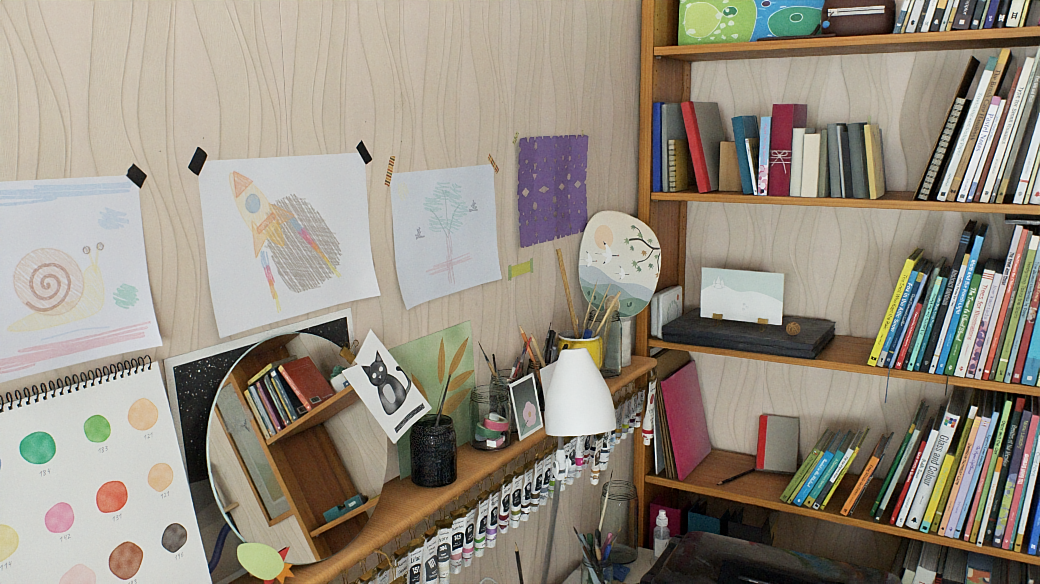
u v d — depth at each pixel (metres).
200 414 1.026
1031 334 1.772
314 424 1.146
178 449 0.965
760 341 2.015
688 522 2.211
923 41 1.747
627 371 1.957
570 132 1.804
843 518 1.998
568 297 1.804
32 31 0.821
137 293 0.939
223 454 1.025
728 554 1.808
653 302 2.156
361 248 1.256
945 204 1.778
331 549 1.131
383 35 1.261
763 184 1.961
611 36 1.935
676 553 1.824
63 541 0.845
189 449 1.013
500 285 1.614
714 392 2.409
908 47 1.876
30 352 0.841
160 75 0.945
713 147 2.119
